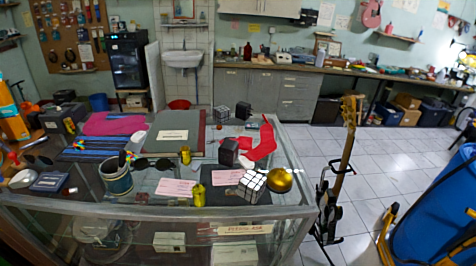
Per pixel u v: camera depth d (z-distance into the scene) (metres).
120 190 0.479
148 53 2.077
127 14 2.196
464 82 2.506
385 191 1.658
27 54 2.276
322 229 1.077
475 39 2.474
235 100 2.339
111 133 0.727
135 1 2.124
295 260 1.161
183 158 0.585
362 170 1.902
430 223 0.808
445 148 2.298
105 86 2.687
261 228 0.545
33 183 0.471
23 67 2.283
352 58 2.549
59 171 0.527
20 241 0.576
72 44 2.287
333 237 0.971
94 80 2.620
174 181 0.559
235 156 0.620
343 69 2.238
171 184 0.549
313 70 2.142
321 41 2.351
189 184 0.554
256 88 2.270
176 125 0.768
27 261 0.702
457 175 0.717
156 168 0.578
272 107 2.422
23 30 2.088
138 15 2.218
